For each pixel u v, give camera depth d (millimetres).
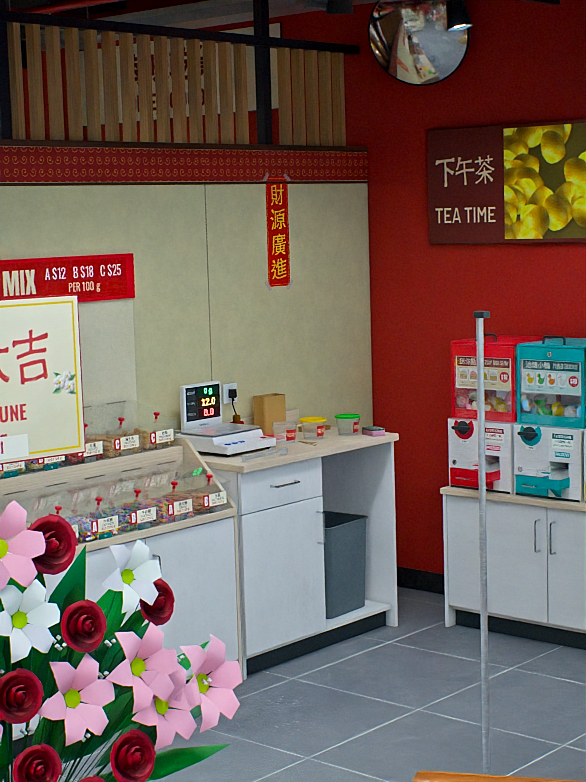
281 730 5305
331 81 7233
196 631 5651
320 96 6977
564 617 6147
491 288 6745
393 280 7111
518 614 6298
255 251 6595
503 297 6707
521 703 5517
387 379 7199
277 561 5972
